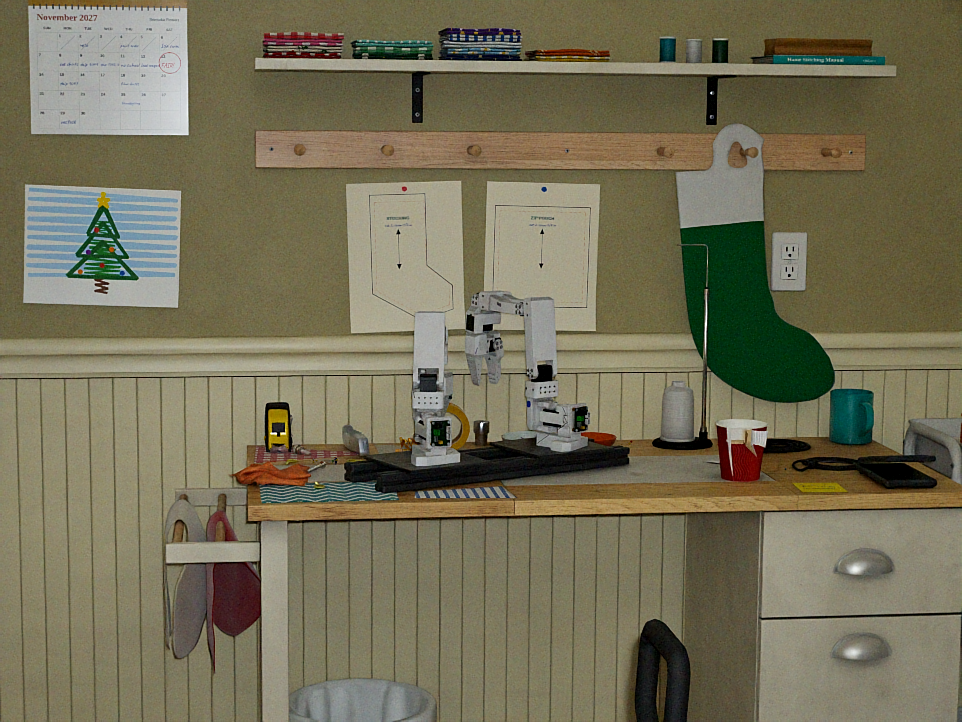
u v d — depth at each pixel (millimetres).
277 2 3367
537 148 3445
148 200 3382
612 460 3253
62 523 3440
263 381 3454
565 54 3305
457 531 3541
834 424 3511
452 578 3552
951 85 3553
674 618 3621
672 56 3340
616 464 3259
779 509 3021
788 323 3522
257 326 3439
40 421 3411
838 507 3034
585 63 3285
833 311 3581
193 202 3394
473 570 3555
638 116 3481
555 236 3490
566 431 3213
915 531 3069
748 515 3119
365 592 3533
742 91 3501
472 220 3466
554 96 3456
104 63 3334
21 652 3462
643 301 3529
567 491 3038
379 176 3432
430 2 3403
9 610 3448
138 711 3505
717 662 3333
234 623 3225
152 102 3353
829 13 3503
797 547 3046
